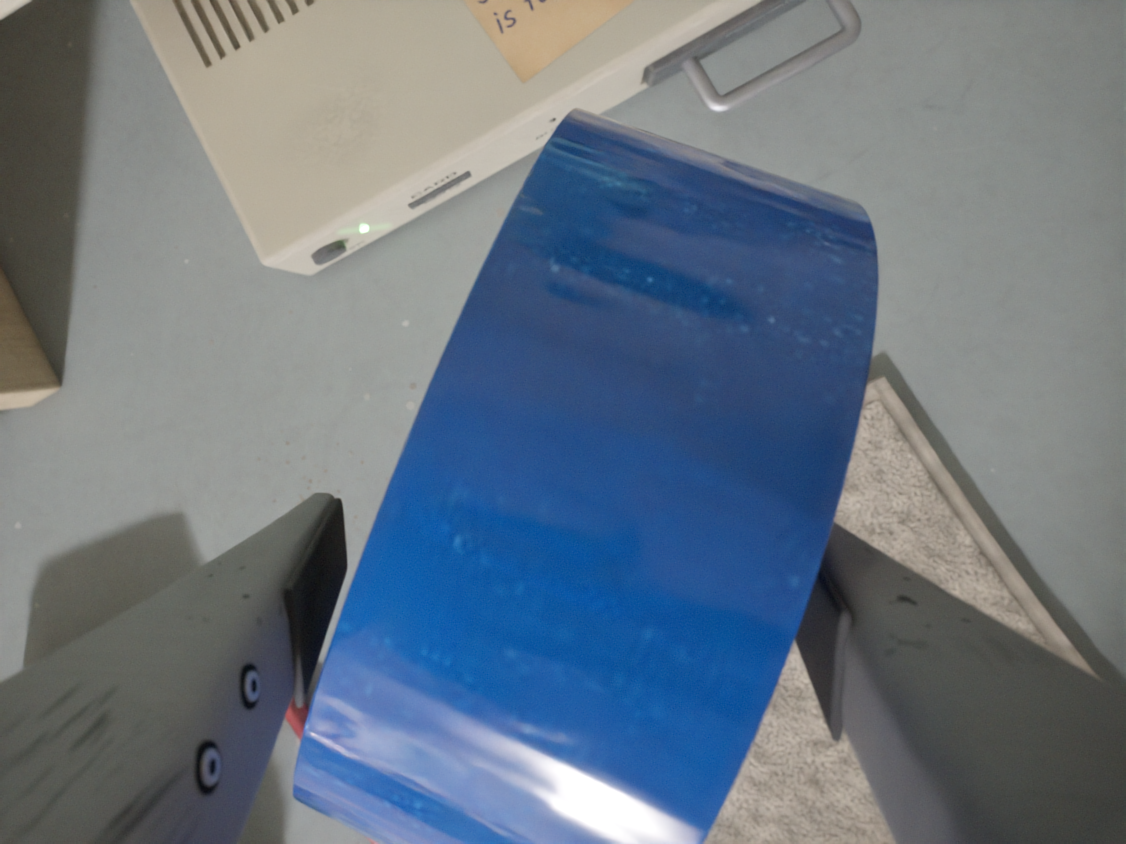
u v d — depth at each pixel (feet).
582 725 0.330
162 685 0.281
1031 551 1.145
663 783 0.326
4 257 1.417
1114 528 1.132
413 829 0.384
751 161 1.223
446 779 0.356
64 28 1.414
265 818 1.305
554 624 0.328
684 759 0.322
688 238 0.379
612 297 0.357
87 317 1.388
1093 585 1.133
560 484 0.331
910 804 0.269
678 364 0.343
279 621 0.337
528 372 0.343
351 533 1.300
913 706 0.271
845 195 1.200
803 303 0.362
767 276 0.369
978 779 0.241
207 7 1.147
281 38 1.127
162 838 0.239
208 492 1.341
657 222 0.384
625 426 0.335
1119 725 0.257
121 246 1.383
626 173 0.407
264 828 1.304
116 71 1.396
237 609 0.324
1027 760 0.243
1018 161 1.166
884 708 0.285
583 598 0.326
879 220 1.191
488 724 0.340
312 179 1.113
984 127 1.174
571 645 0.327
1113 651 1.129
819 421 0.334
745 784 1.177
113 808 0.235
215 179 1.360
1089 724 0.256
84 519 1.374
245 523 1.329
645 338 0.348
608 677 0.325
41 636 1.379
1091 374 1.142
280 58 1.127
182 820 0.249
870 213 1.194
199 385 1.351
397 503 0.339
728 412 0.335
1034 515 1.146
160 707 0.271
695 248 0.375
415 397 1.291
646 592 0.323
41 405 1.395
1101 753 0.247
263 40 1.131
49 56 1.417
